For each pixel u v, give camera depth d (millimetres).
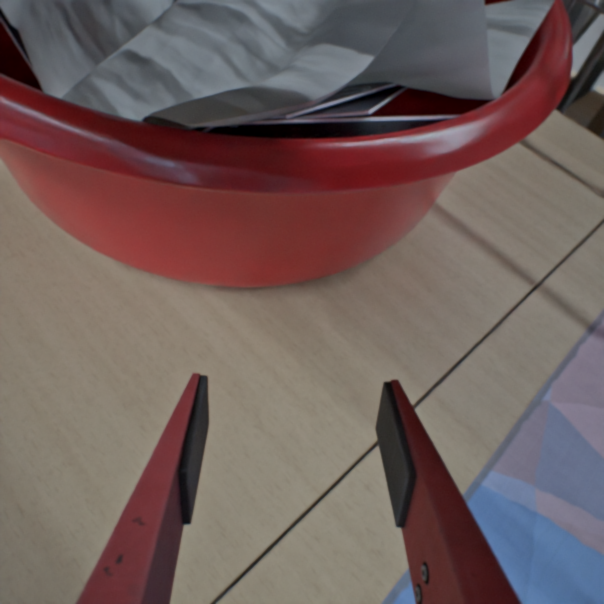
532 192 427
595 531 271
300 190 197
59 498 243
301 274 304
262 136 242
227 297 322
